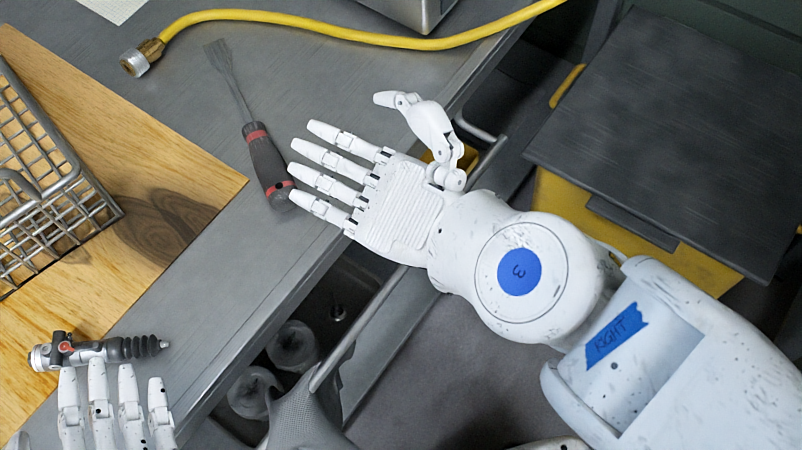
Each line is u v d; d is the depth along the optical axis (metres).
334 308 1.251
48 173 0.668
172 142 0.679
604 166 1.026
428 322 1.488
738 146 1.029
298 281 0.593
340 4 0.755
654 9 1.300
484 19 0.733
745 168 1.011
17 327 0.598
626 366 0.348
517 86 1.460
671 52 1.117
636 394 0.345
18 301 0.609
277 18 0.737
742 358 0.315
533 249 0.383
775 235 0.959
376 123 0.680
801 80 1.078
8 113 0.708
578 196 1.077
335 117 0.686
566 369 0.374
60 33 0.760
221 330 0.589
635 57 1.116
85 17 0.769
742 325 0.327
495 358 1.444
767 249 0.951
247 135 0.657
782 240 0.955
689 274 1.062
